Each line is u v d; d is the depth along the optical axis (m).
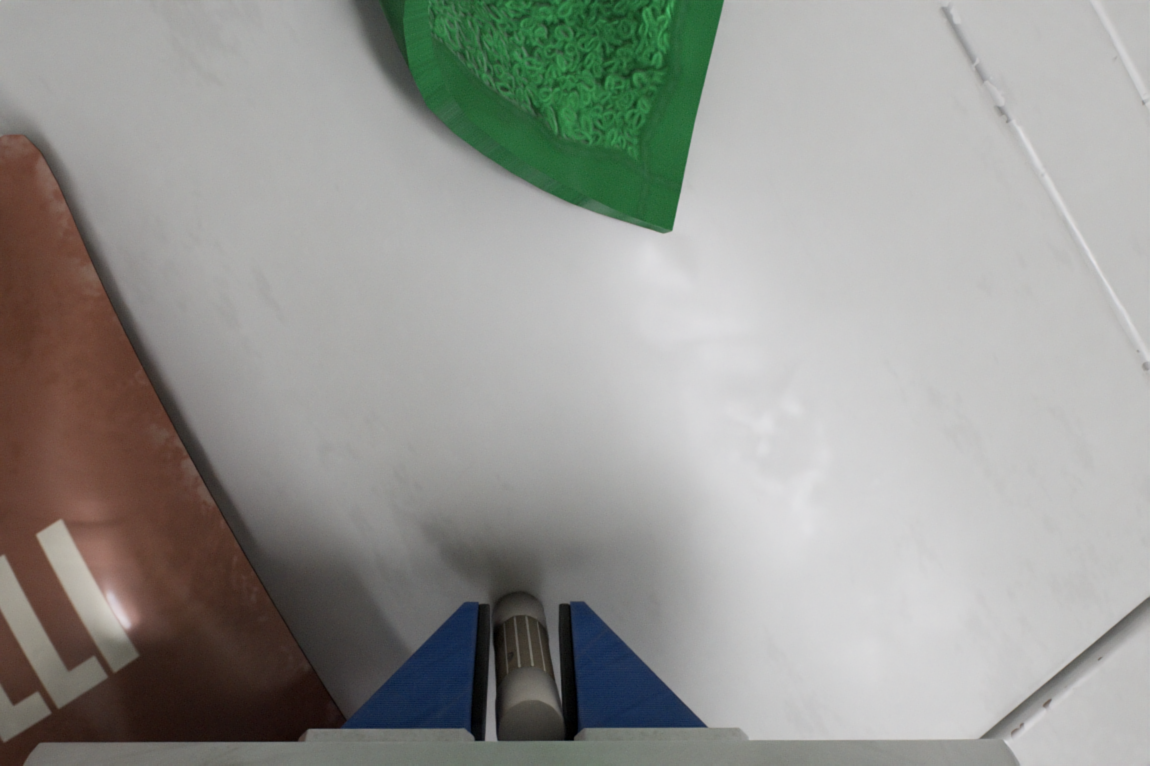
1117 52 0.156
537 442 0.159
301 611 0.161
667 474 0.162
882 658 0.171
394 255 0.152
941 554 0.168
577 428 0.159
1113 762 0.180
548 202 0.153
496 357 0.156
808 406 0.162
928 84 0.154
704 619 0.167
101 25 0.143
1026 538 0.169
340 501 0.158
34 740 0.127
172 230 0.149
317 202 0.150
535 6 0.143
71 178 0.146
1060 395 0.165
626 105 0.147
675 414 0.160
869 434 0.164
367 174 0.150
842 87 0.153
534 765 0.099
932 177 0.157
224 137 0.147
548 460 0.160
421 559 0.161
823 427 0.163
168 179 0.148
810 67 0.152
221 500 0.157
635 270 0.156
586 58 0.145
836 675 0.171
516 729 0.126
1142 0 0.155
